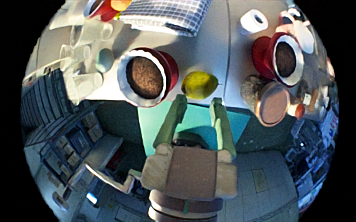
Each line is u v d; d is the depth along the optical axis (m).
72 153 0.913
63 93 0.893
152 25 0.144
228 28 0.154
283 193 0.523
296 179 1.062
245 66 0.191
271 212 0.384
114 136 1.791
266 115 0.137
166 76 0.165
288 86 0.113
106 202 2.088
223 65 0.204
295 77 0.098
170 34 0.187
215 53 0.194
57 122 1.176
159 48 0.208
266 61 0.137
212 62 0.206
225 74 0.214
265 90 0.118
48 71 0.127
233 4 0.109
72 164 0.847
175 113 0.137
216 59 0.201
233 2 0.105
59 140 0.678
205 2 0.095
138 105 0.193
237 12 0.121
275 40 0.084
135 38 0.198
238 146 1.411
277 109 0.126
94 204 1.533
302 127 0.741
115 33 0.190
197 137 0.422
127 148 1.987
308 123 0.663
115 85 0.280
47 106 0.667
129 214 1.959
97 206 1.607
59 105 0.842
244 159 1.318
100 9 0.085
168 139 0.113
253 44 0.153
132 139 1.767
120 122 1.601
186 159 0.060
